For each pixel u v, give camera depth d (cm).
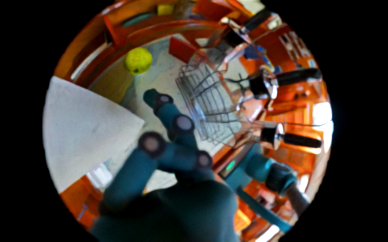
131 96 16.8
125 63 10.9
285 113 99.9
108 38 9.1
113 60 13.4
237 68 24.5
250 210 93.7
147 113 18.3
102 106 6.6
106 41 9.2
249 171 33.3
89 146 5.1
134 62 11.3
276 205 67.7
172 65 18.6
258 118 27.7
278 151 162.4
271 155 176.0
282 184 13.8
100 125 6.6
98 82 13.0
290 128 105.5
